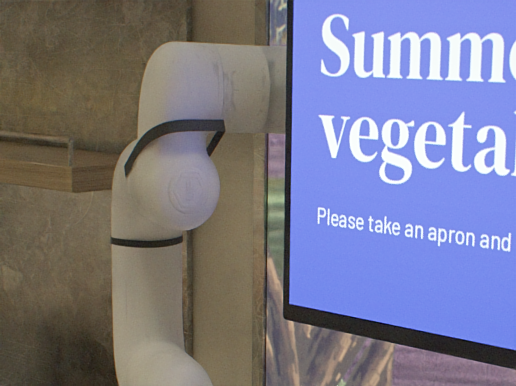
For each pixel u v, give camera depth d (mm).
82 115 1595
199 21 1444
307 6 956
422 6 885
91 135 1589
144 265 1135
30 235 1708
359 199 949
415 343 934
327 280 983
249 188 1429
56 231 1667
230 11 1409
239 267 1458
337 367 1338
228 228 1461
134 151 1029
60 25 1599
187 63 994
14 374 1782
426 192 906
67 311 1676
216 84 1006
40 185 1378
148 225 1117
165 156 1000
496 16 845
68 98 1609
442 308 911
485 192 871
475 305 891
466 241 888
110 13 1530
